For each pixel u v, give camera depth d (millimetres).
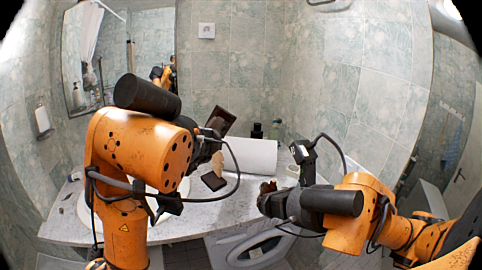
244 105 942
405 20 182
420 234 138
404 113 315
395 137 363
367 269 874
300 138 869
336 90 579
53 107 459
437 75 627
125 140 121
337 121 609
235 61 794
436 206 509
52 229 291
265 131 1088
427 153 981
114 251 131
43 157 375
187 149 162
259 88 921
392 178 382
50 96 417
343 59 499
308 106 765
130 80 116
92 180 123
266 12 694
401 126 335
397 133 354
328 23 496
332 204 172
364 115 476
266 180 720
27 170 240
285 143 1015
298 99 827
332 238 172
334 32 489
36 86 278
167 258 1088
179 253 1151
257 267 1023
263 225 646
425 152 1011
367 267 892
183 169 166
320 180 718
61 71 401
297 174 717
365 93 451
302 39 677
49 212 343
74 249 435
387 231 160
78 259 464
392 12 211
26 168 234
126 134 123
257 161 714
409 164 1262
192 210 555
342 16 416
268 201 336
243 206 586
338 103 585
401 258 156
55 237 272
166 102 170
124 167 126
